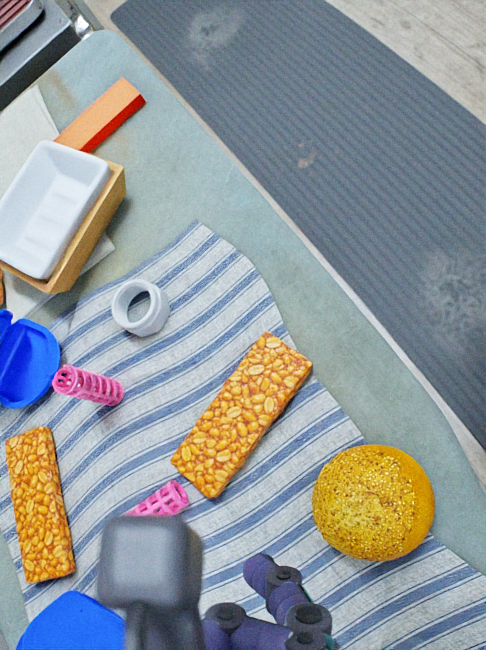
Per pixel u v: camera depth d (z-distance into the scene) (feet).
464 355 3.848
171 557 0.235
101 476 1.329
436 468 1.081
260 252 1.352
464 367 3.826
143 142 1.583
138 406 1.346
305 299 1.278
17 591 1.330
